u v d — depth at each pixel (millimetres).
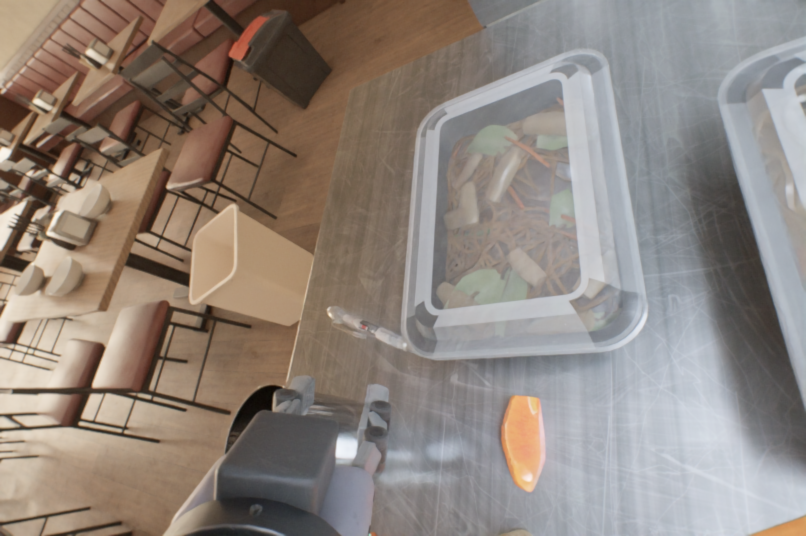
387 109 509
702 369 244
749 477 217
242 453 135
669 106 316
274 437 145
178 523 127
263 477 128
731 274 254
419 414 332
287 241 2066
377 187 464
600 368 274
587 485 254
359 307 411
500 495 278
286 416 158
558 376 286
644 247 287
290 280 1929
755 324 239
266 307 1907
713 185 278
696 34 326
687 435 237
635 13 364
